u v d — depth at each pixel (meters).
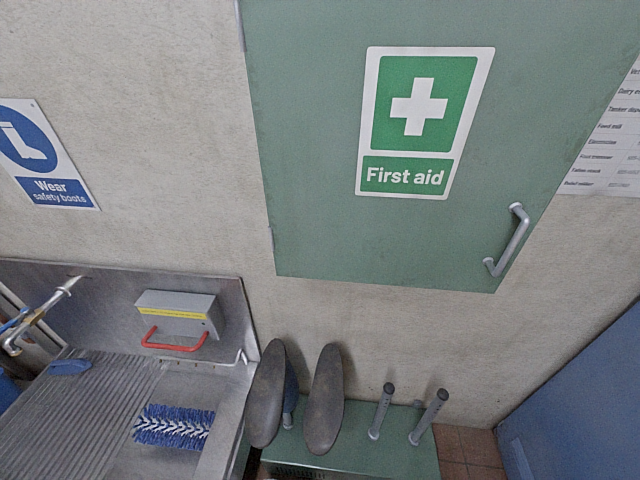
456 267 0.497
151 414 1.009
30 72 0.531
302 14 0.298
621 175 0.525
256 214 0.683
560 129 0.340
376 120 0.355
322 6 0.292
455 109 0.337
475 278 0.509
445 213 0.431
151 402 1.157
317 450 0.678
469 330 0.876
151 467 0.986
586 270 0.678
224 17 0.444
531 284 0.727
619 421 0.720
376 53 0.311
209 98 0.524
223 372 1.215
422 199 0.421
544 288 0.730
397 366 1.064
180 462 0.998
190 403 1.154
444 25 0.291
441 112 0.341
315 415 0.728
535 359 0.935
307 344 1.037
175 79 0.510
